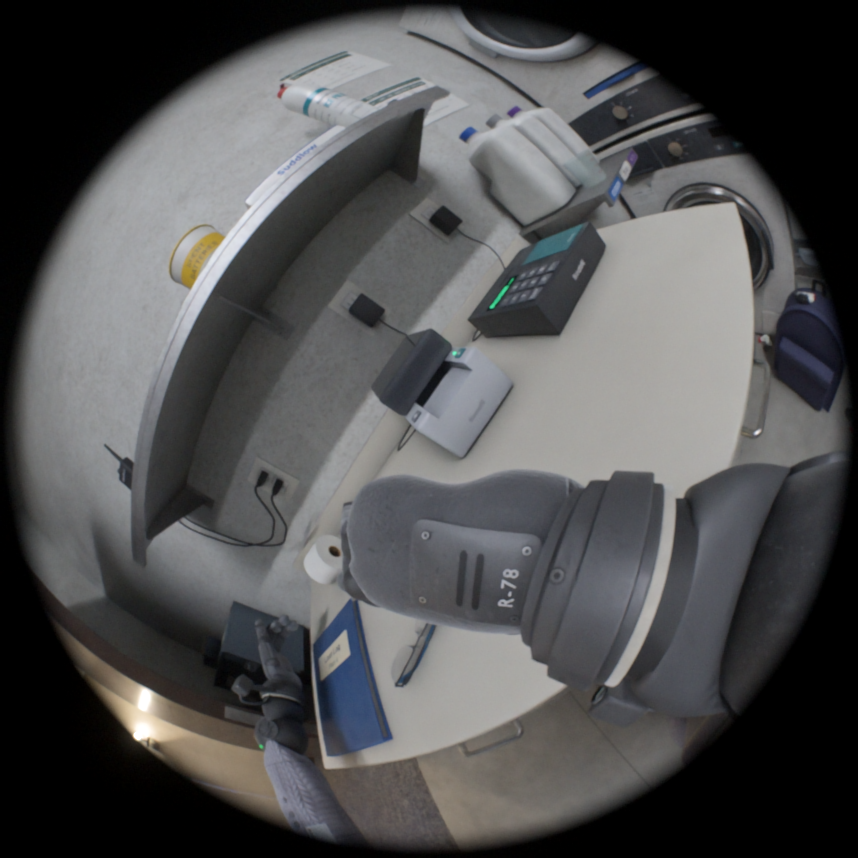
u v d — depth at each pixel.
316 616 0.434
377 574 0.083
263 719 0.122
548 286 0.273
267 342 0.431
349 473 0.546
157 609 0.444
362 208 0.401
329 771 0.667
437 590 0.070
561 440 0.224
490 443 0.311
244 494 0.493
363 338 0.492
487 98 0.322
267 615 0.591
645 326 0.185
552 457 0.224
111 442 0.315
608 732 0.274
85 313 0.183
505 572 0.062
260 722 0.114
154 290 0.287
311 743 0.227
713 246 0.110
